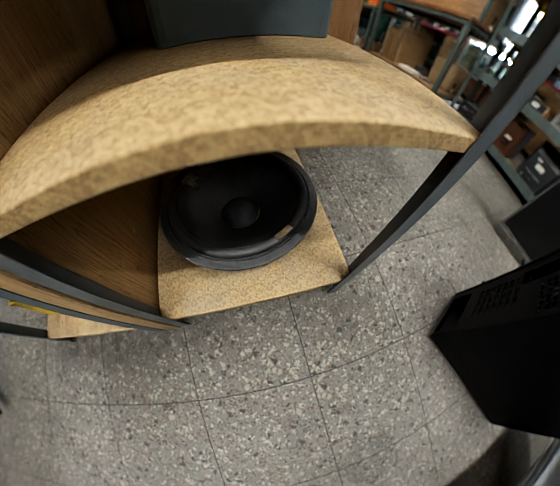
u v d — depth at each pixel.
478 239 0.686
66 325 0.359
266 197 0.420
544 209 0.441
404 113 0.096
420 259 0.619
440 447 0.345
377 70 0.141
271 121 0.077
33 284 0.113
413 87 0.132
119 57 0.186
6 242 0.085
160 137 0.070
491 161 1.068
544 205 0.436
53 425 0.287
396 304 0.548
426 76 1.365
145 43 0.231
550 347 0.165
